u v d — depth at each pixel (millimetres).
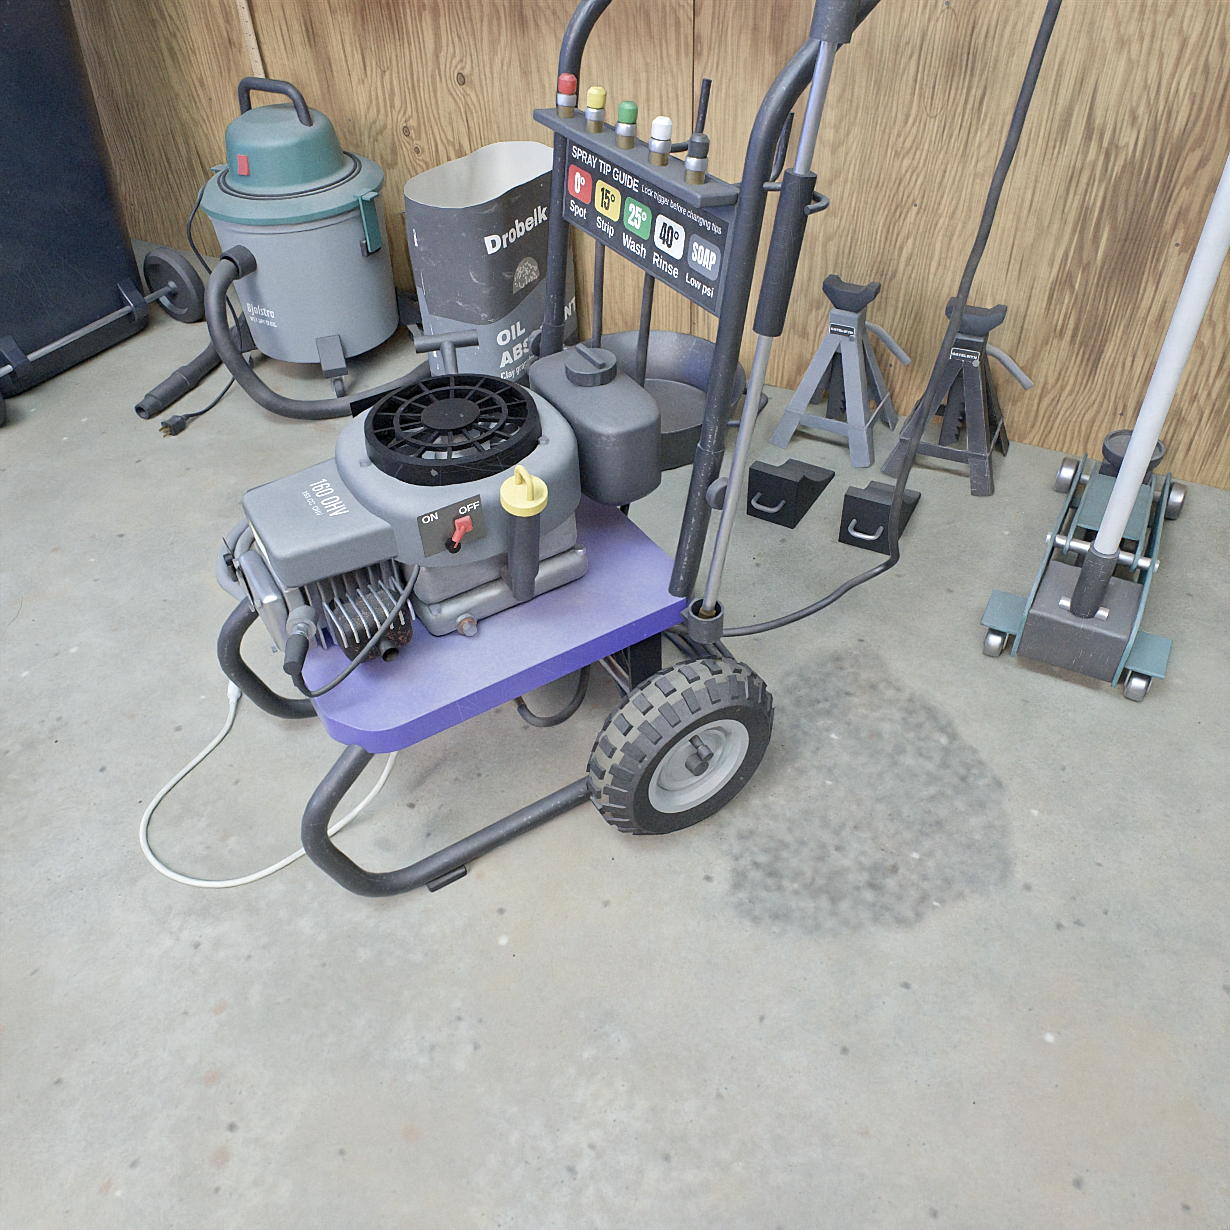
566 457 1073
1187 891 1204
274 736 1437
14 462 1984
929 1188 980
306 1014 1133
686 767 1210
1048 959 1148
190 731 1450
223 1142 1036
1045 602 1397
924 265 1788
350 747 1063
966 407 1737
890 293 1848
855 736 1397
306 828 1075
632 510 1795
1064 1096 1038
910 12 1563
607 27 1803
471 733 1427
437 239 1836
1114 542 1274
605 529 1269
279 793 1362
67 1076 1092
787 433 1903
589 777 1203
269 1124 1047
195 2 2203
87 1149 1036
